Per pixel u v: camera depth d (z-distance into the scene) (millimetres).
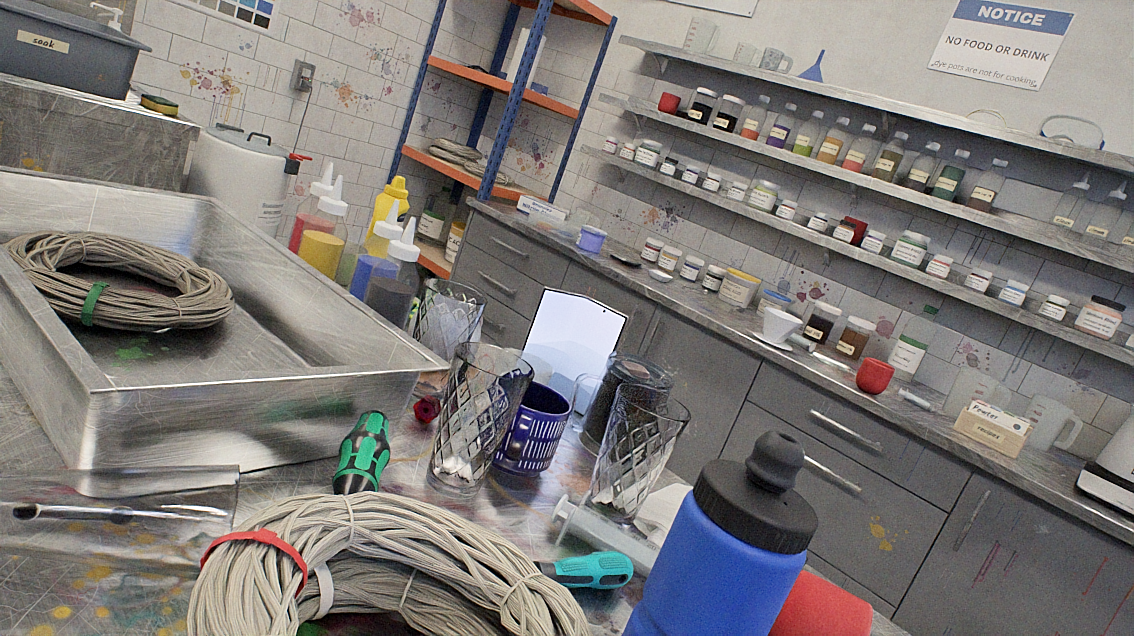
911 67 2372
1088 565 1555
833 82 2532
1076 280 2070
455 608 476
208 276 867
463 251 2830
